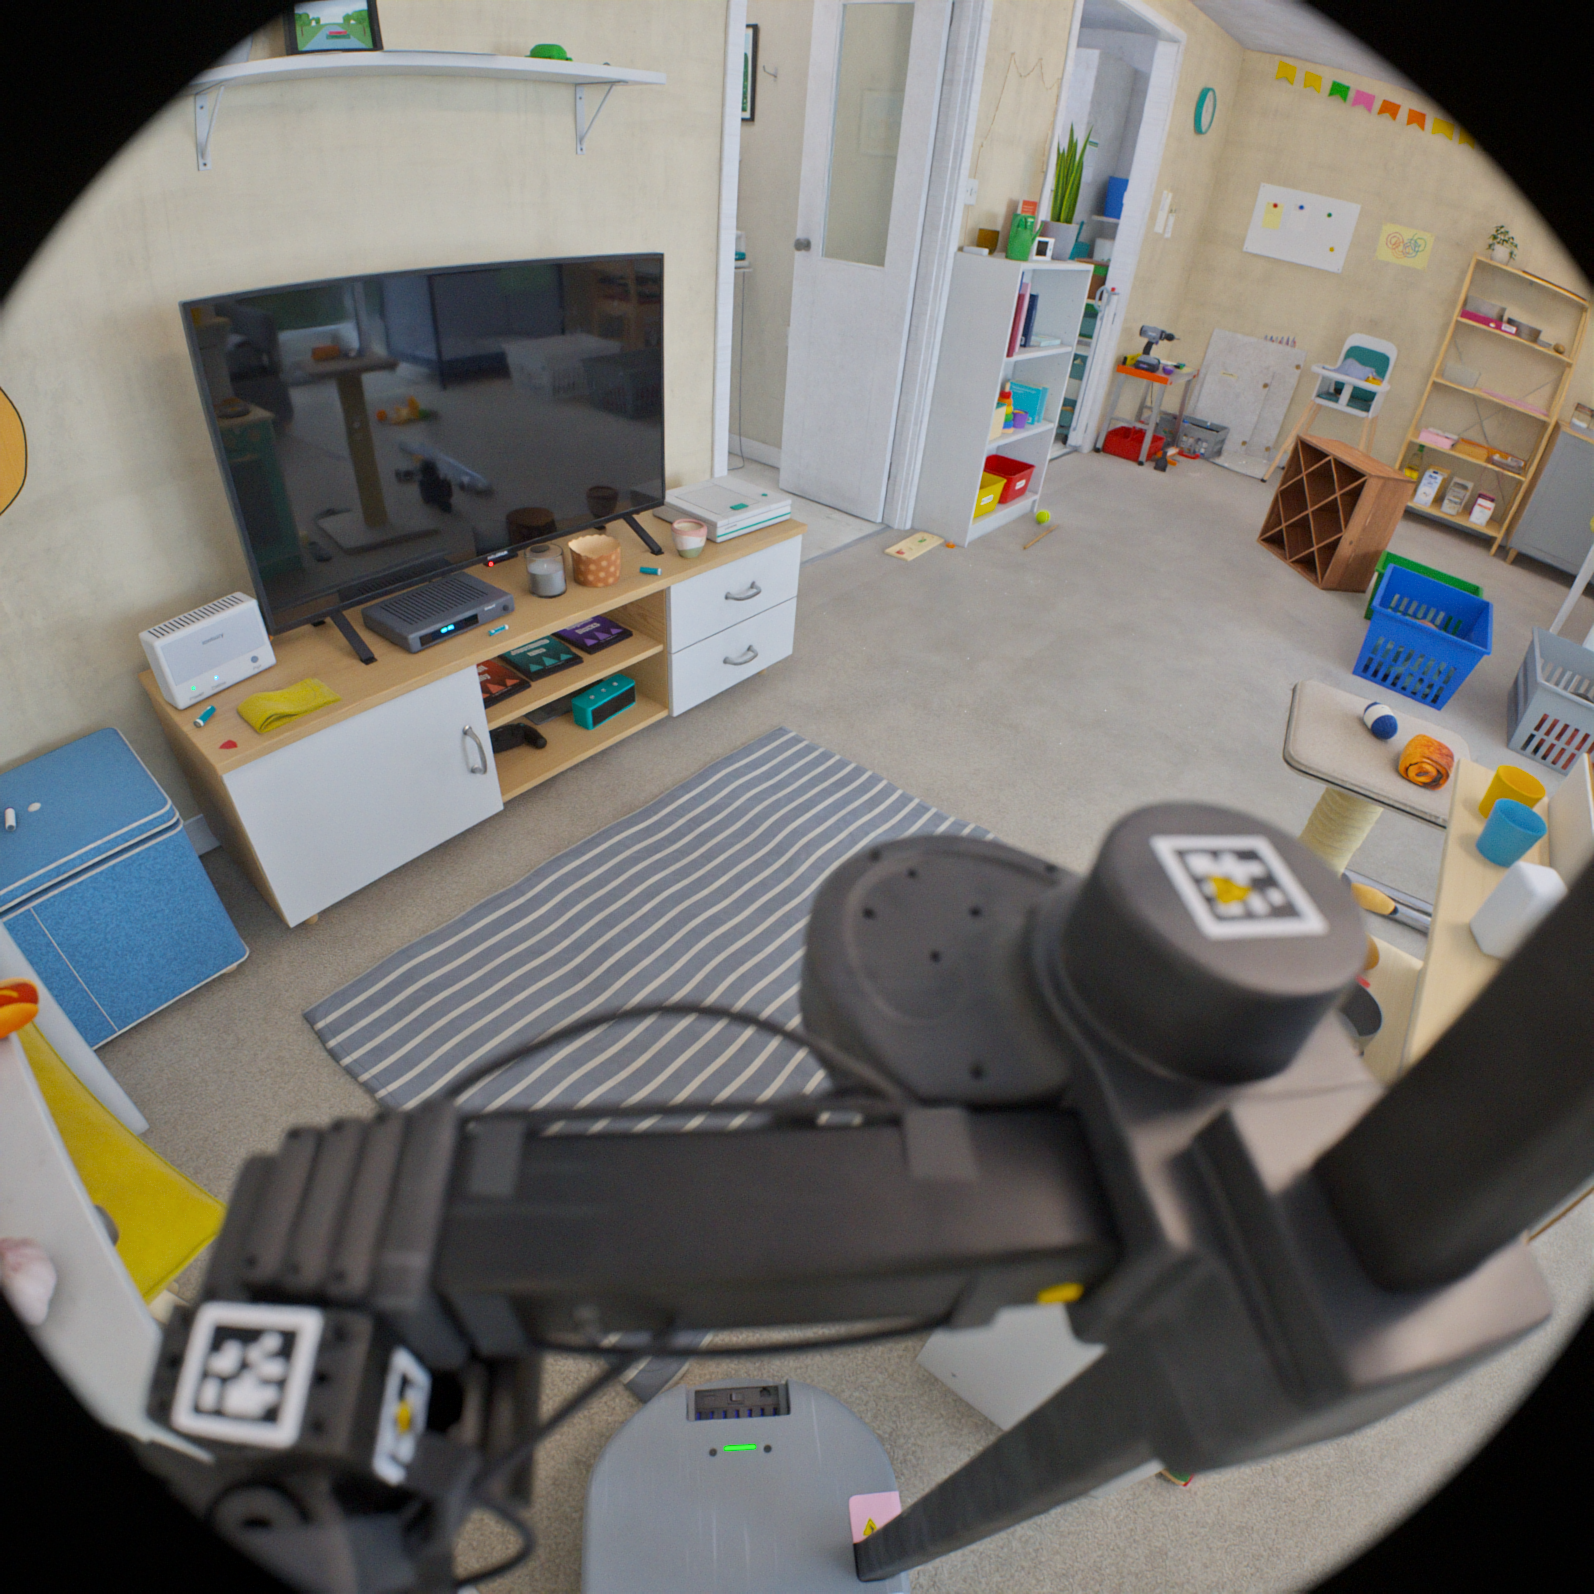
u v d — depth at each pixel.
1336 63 3.524
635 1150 0.226
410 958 1.493
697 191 1.865
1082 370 4.492
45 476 1.134
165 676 1.238
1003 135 2.671
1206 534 3.741
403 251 1.427
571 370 1.604
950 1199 0.222
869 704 2.323
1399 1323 0.162
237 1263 0.192
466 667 1.490
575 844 1.767
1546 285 3.333
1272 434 4.844
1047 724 2.318
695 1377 1.017
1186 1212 0.202
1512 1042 0.140
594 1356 0.224
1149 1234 0.202
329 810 1.403
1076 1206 0.222
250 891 1.591
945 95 2.464
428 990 1.447
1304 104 3.881
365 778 1.435
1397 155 3.719
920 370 3.013
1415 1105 0.162
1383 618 2.591
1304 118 3.925
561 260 1.463
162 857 1.218
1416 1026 0.544
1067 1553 0.875
